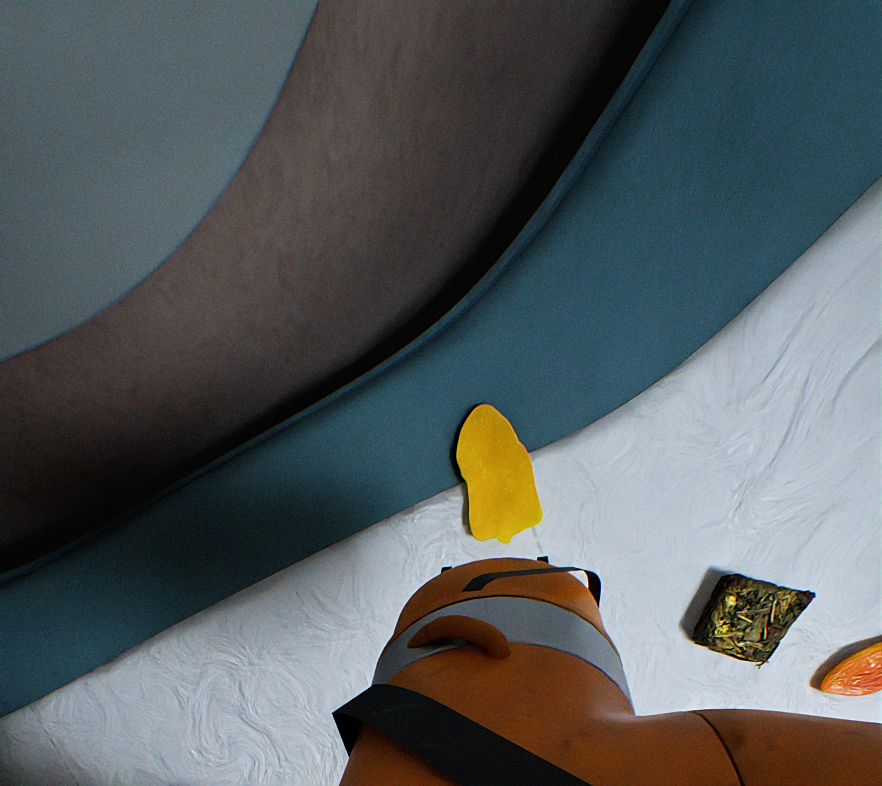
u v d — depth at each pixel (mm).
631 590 301
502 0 252
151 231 215
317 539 306
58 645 341
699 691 318
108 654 340
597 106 306
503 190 293
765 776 69
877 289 263
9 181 204
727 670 312
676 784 72
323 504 299
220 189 215
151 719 353
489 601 117
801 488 279
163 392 281
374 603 316
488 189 287
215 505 303
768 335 264
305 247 253
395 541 303
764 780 68
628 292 260
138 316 248
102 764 368
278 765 357
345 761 352
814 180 256
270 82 208
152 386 276
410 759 89
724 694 317
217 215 233
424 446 284
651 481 280
